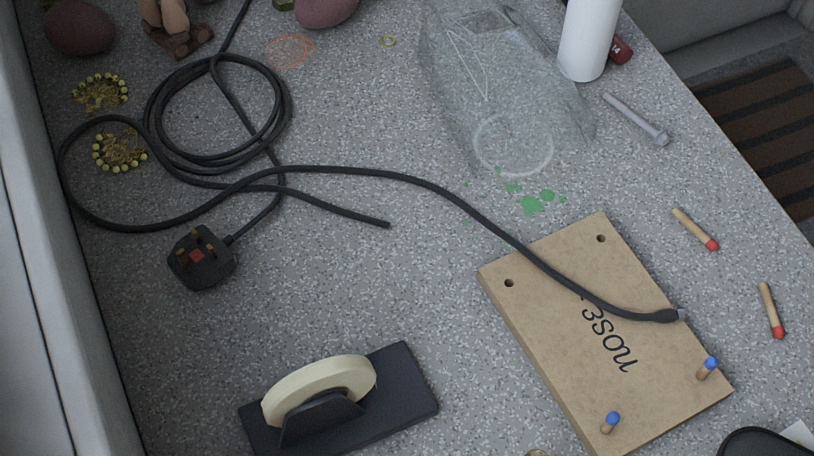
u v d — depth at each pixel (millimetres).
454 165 832
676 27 2018
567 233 772
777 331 730
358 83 885
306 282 769
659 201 810
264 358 732
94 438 481
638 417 684
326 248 787
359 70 894
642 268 753
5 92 614
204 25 910
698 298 757
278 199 803
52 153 846
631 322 727
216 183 815
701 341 736
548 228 795
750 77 2054
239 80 889
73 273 705
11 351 509
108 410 621
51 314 521
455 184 821
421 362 729
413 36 918
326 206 800
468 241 789
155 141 850
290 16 935
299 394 615
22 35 929
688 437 693
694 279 767
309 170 822
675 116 861
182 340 741
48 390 496
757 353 730
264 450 677
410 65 897
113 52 912
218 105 873
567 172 827
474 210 796
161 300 761
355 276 772
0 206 562
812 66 2082
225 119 863
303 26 927
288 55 906
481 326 746
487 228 785
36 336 514
